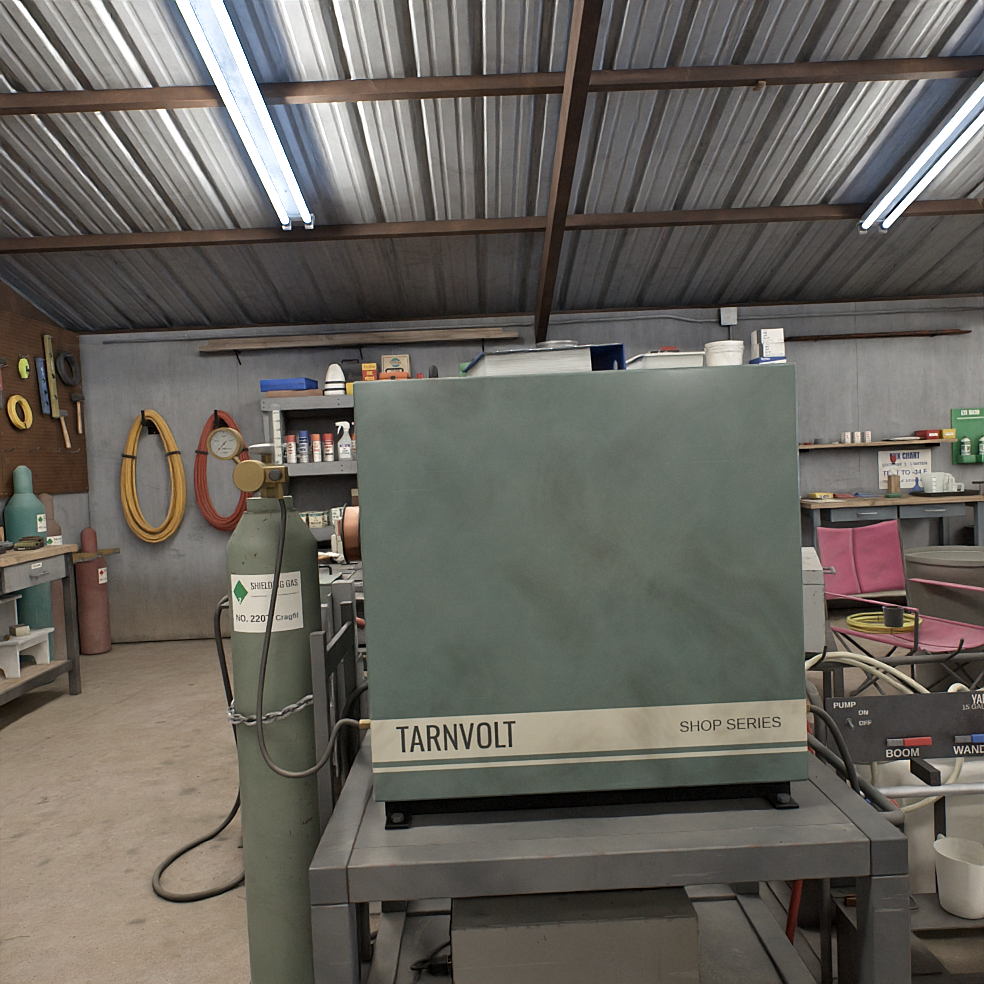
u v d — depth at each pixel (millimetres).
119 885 2608
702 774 1366
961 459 6338
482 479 1340
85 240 4970
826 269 5927
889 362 6382
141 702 4702
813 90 4001
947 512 5908
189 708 4538
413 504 1340
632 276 5883
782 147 4446
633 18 3492
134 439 6198
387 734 1355
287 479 1498
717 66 3792
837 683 2573
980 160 4657
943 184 4885
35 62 3577
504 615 1350
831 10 3519
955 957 2056
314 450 5775
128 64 3613
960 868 1769
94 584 6003
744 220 5029
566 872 1257
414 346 6321
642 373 1337
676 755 1364
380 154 4338
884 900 1266
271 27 3449
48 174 4377
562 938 1359
